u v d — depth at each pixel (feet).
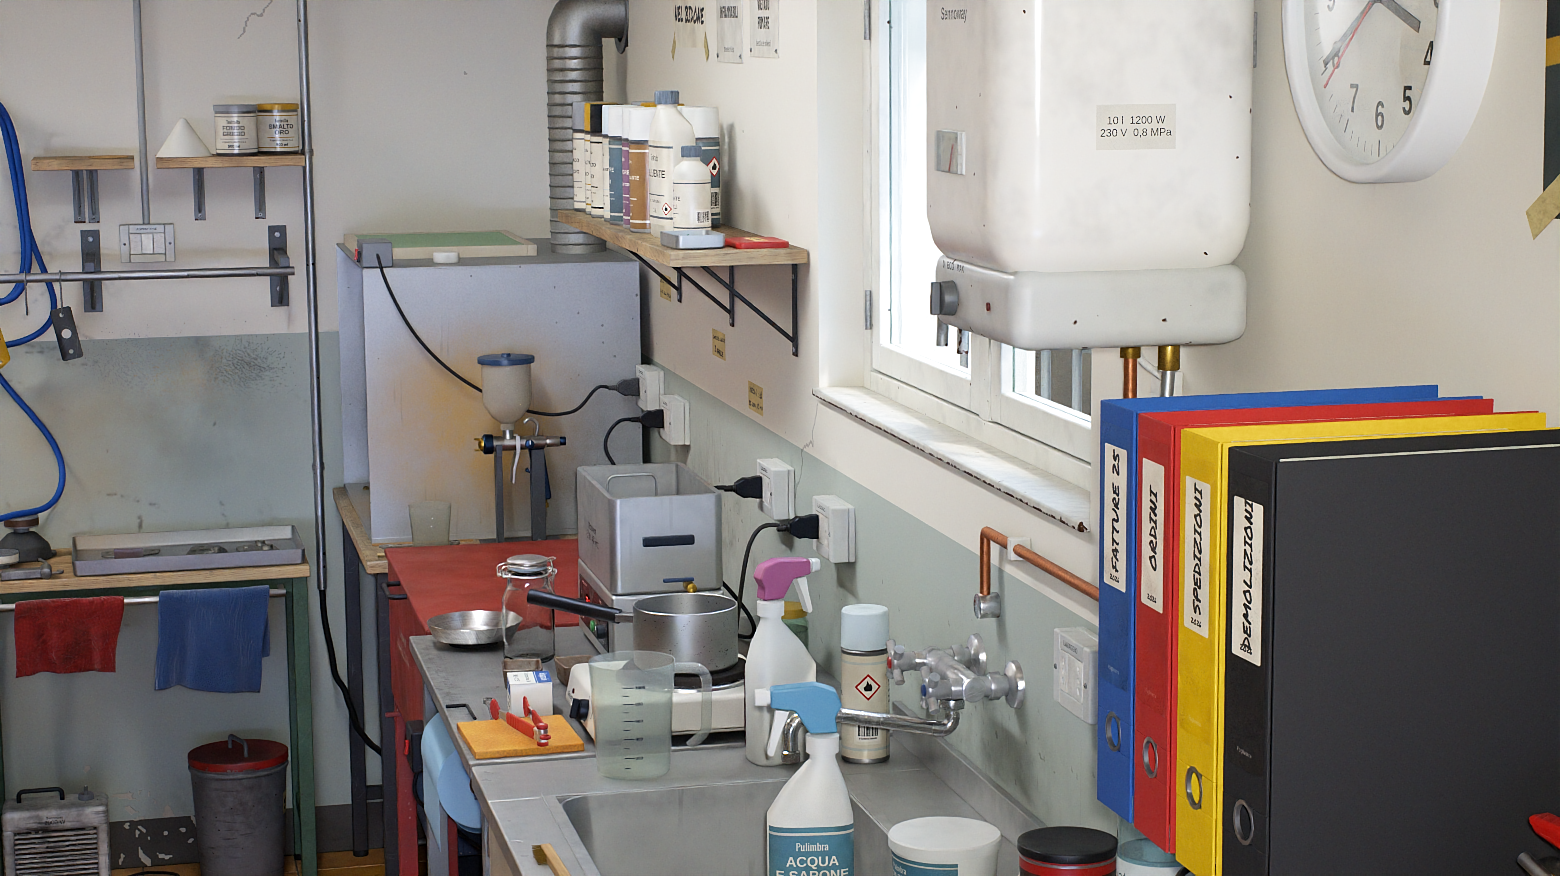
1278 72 7.921
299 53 19.254
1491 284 6.732
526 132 19.808
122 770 19.764
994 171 7.833
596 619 13.783
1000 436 11.379
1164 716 6.385
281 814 19.278
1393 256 7.248
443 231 19.766
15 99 18.920
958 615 11.297
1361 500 5.789
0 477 19.260
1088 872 8.891
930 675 10.413
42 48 18.915
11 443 19.245
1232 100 7.874
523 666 13.312
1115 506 6.651
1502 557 5.903
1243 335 8.254
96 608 18.197
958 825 9.752
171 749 19.828
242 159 18.766
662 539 13.322
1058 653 9.711
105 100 19.066
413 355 17.411
